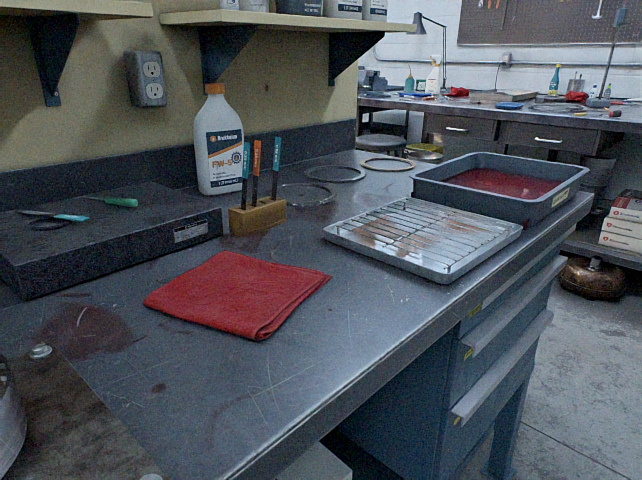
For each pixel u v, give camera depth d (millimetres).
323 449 955
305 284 612
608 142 2409
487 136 2619
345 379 445
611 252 2380
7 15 732
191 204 766
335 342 500
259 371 455
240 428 387
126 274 646
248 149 746
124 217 704
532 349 1154
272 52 1129
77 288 608
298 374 451
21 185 802
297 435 400
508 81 3508
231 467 351
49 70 774
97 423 374
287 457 398
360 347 492
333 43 1264
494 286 690
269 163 1210
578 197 1000
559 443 1476
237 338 506
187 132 1018
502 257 709
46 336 508
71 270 601
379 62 4242
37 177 817
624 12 2438
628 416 1590
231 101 1080
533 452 1442
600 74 3098
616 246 2428
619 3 2912
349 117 1412
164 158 984
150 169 968
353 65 1361
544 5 3191
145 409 407
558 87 3288
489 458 1351
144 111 934
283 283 617
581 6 3050
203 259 694
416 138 4196
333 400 430
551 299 2319
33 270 566
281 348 490
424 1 3788
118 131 906
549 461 1412
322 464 921
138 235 658
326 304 574
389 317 548
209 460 357
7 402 321
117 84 881
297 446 405
